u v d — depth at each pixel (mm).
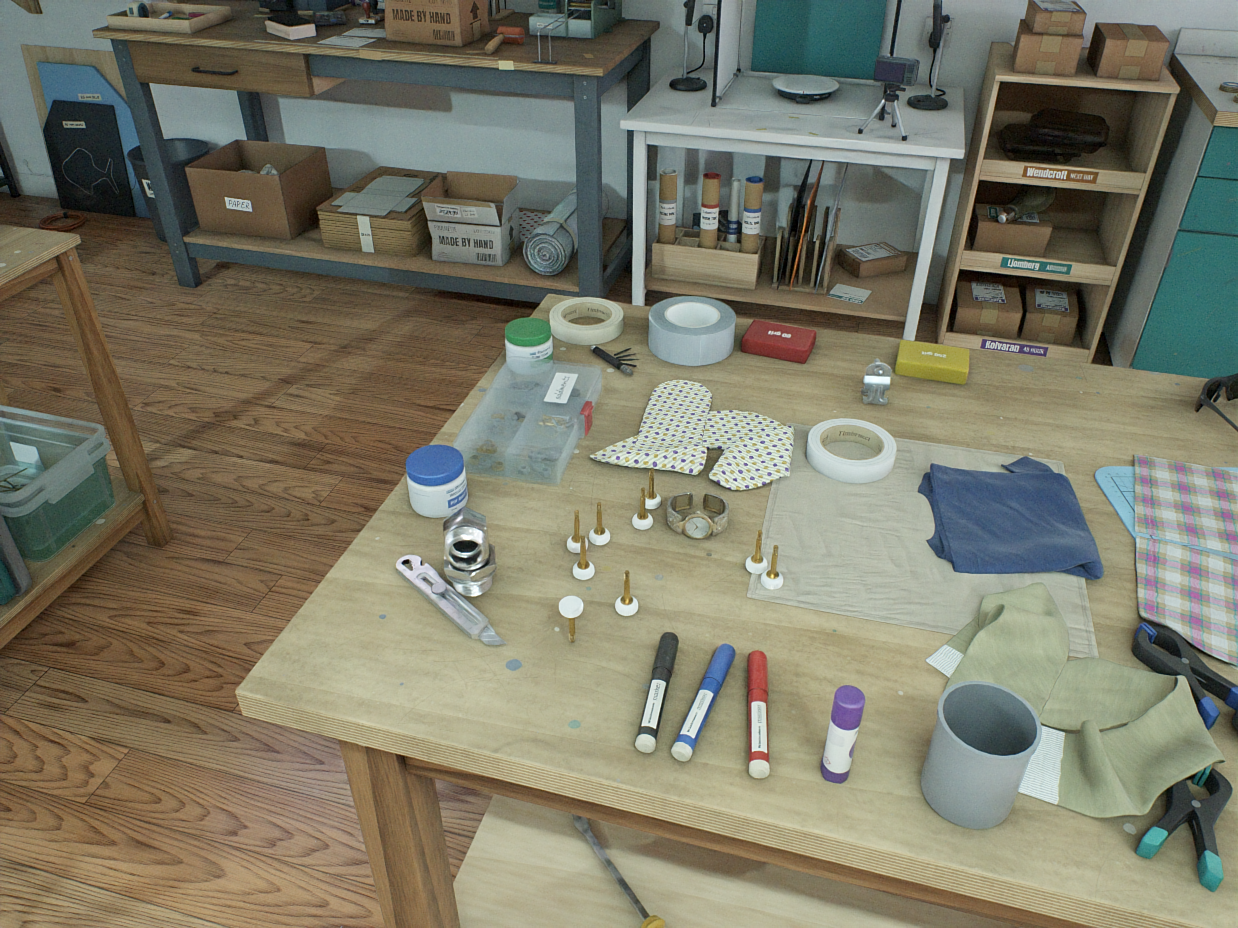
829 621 1004
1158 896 759
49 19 3892
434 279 3317
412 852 1101
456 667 951
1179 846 795
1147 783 832
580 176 2954
